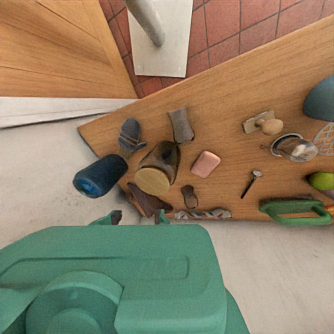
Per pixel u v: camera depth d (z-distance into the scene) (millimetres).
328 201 320
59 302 57
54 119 317
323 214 277
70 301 57
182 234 105
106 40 688
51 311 57
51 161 311
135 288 63
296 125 233
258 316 268
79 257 83
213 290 63
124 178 468
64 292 56
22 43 335
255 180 333
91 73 548
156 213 156
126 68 852
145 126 309
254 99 223
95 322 56
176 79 824
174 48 721
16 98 258
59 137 337
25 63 334
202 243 94
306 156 203
